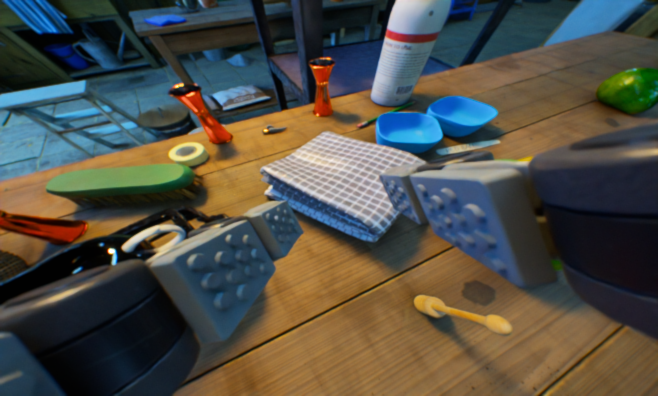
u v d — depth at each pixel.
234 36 0.948
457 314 0.147
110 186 0.250
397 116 0.350
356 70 0.819
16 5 1.590
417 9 0.277
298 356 0.184
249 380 0.174
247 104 1.390
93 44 2.001
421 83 0.493
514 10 3.598
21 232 0.219
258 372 0.178
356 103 0.443
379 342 0.189
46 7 1.657
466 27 3.071
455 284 0.218
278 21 0.967
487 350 0.184
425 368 0.177
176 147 0.337
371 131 0.381
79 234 0.259
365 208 0.199
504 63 0.553
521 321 0.196
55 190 0.248
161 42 0.855
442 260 0.233
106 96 1.986
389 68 0.359
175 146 0.366
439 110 0.393
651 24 1.241
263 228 0.051
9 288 0.128
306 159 0.262
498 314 0.200
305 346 0.188
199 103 0.294
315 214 0.248
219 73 2.253
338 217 0.217
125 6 2.149
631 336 0.188
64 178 0.260
